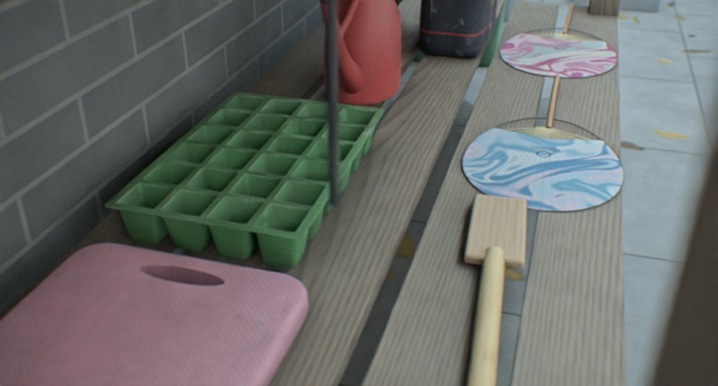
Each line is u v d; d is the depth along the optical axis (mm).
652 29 2171
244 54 1231
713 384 112
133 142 944
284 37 1392
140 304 682
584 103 1151
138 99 941
